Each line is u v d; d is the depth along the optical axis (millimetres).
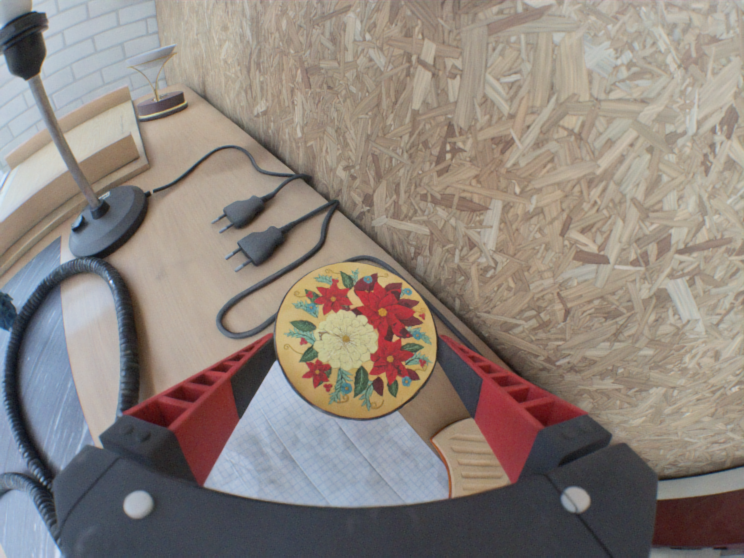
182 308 181
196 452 55
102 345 140
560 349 174
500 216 161
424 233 224
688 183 59
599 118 82
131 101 379
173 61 508
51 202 163
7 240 111
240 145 324
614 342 132
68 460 75
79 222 162
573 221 123
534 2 64
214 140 324
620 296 118
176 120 352
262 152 322
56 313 131
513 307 193
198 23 277
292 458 143
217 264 212
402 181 208
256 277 214
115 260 183
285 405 163
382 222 257
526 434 60
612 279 118
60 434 82
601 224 110
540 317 177
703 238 61
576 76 77
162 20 413
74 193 192
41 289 123
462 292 229
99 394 118
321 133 243
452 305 248
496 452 73
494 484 144
